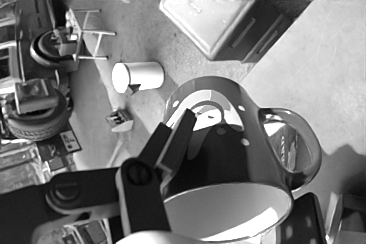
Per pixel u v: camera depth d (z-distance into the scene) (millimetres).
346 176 279
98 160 3776
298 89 313
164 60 1875
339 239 198
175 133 77
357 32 221
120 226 65
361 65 231
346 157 276
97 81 3018
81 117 3960
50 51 2599
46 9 3338
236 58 962
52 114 1955
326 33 257
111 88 2725
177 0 872
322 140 301
